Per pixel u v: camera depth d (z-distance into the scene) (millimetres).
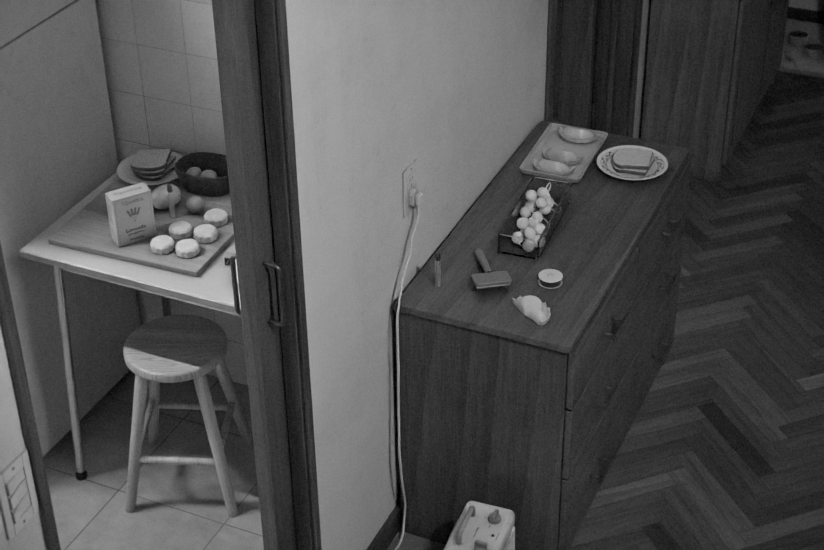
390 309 3480
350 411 3386
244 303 2931
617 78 5126
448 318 3387
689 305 4672
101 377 4240
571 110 5215
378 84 3135
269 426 3095
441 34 3405
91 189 3990
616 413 3842
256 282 2896
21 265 3773
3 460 2170
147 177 3872
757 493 3933
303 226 2944
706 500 3914
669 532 3815
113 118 4050
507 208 3788
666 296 4124
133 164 3877
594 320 3407
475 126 3754
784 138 5586
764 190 5264
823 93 5895
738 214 5130
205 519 3888
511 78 3934
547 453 3483
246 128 2723
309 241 2985
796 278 4789
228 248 3604
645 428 4168
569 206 3790
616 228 3696
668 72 5180
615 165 3919
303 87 2812
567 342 3296
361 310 3317
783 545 3768
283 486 3228
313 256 3018
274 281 2969
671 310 4237
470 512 3468
